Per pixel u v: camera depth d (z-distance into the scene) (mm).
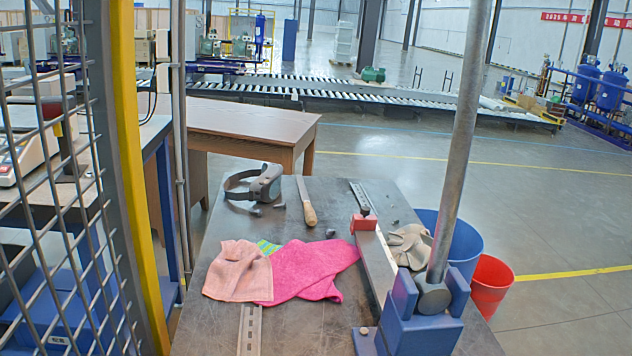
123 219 509
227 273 643
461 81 344
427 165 3723
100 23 389
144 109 1812
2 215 254
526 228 2660
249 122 1761
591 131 6975
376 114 5618
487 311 1582
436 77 12173
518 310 1785
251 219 869
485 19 309
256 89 5079
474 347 561
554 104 6452
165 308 1363
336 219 915
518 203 3087
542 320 1715
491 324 1681
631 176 4429
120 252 528
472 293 1568
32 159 720
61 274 1221
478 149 4520
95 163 426
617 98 6289
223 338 534
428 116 5970
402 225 921
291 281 659
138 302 574
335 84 6225
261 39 5124
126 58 451
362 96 5689
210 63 5211
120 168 492
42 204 631
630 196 3641
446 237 412
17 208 625
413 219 957
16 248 1230
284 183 1076
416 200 2920
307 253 716
